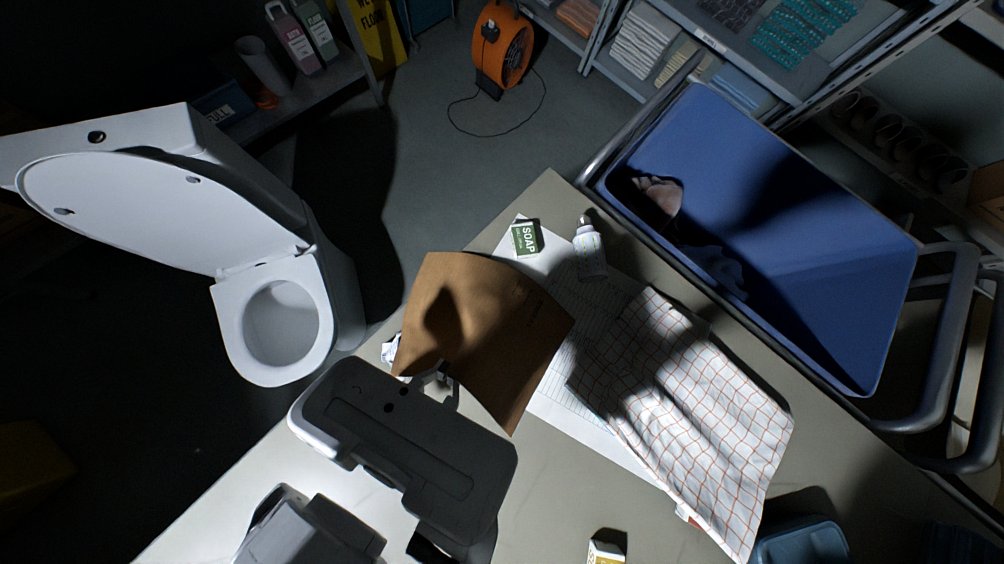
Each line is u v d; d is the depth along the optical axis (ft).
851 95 3.944
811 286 2.407
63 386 3.167
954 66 3.567
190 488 3.075
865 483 1.300
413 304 1.211
